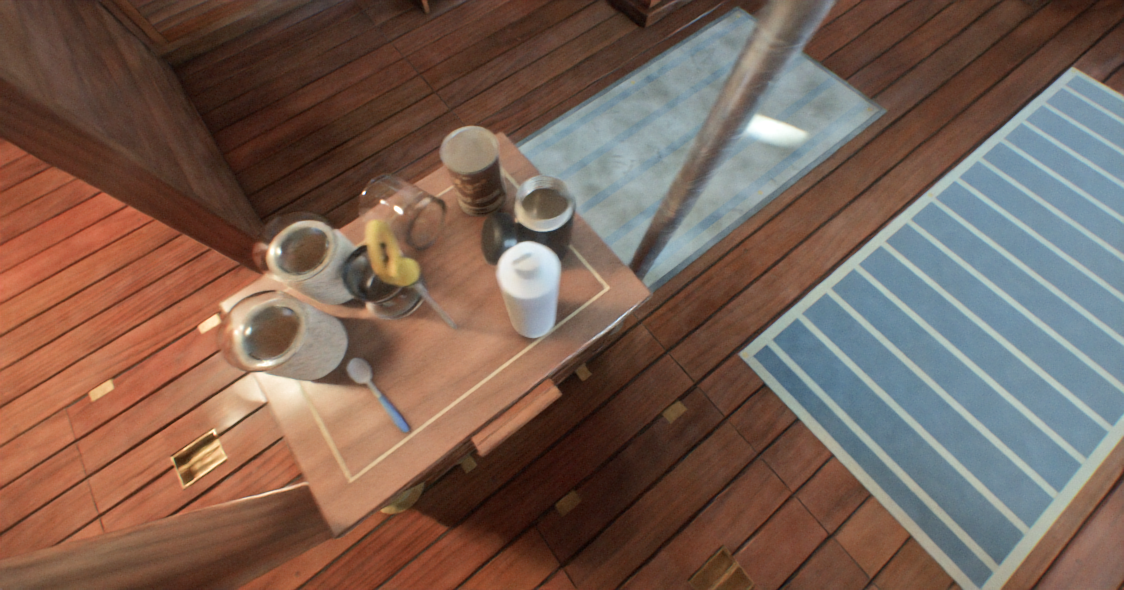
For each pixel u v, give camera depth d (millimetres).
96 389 1002
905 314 1007
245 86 1354
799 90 1273
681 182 429
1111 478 869
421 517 881
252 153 1252
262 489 910
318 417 504
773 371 967
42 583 245
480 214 596
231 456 938
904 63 1305
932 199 1121
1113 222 1080
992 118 1218
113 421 974
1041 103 1227
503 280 368
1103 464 879
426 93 1319
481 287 561
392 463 483
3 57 576
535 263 338
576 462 911
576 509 878
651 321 1024
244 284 1093
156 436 959
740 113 323
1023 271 1038
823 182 1155
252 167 1232
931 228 1089
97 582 269
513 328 539
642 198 1149
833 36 1357
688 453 919
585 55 1359
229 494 909
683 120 1244
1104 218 1085
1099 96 1231
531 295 363
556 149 1219
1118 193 1111
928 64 1301
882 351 976
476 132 520
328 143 1257
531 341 532
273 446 948
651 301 1042
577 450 920
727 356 993
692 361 984
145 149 792
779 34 260
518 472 913
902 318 1004
